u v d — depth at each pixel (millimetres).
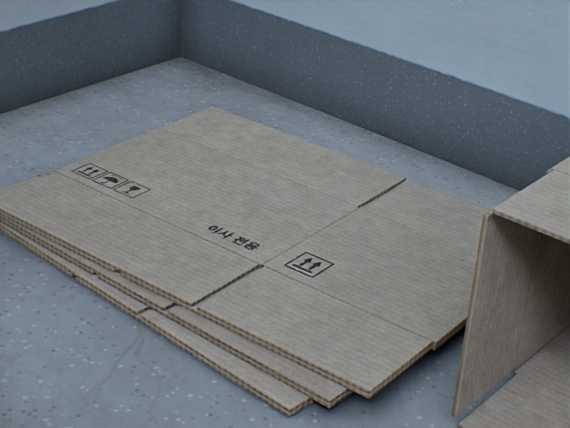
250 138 1275
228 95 1445
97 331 976
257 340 942
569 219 792
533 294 925
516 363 949
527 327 940
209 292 994
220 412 890
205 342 957
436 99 1295
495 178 1275
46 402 887
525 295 912
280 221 1112
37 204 1115
